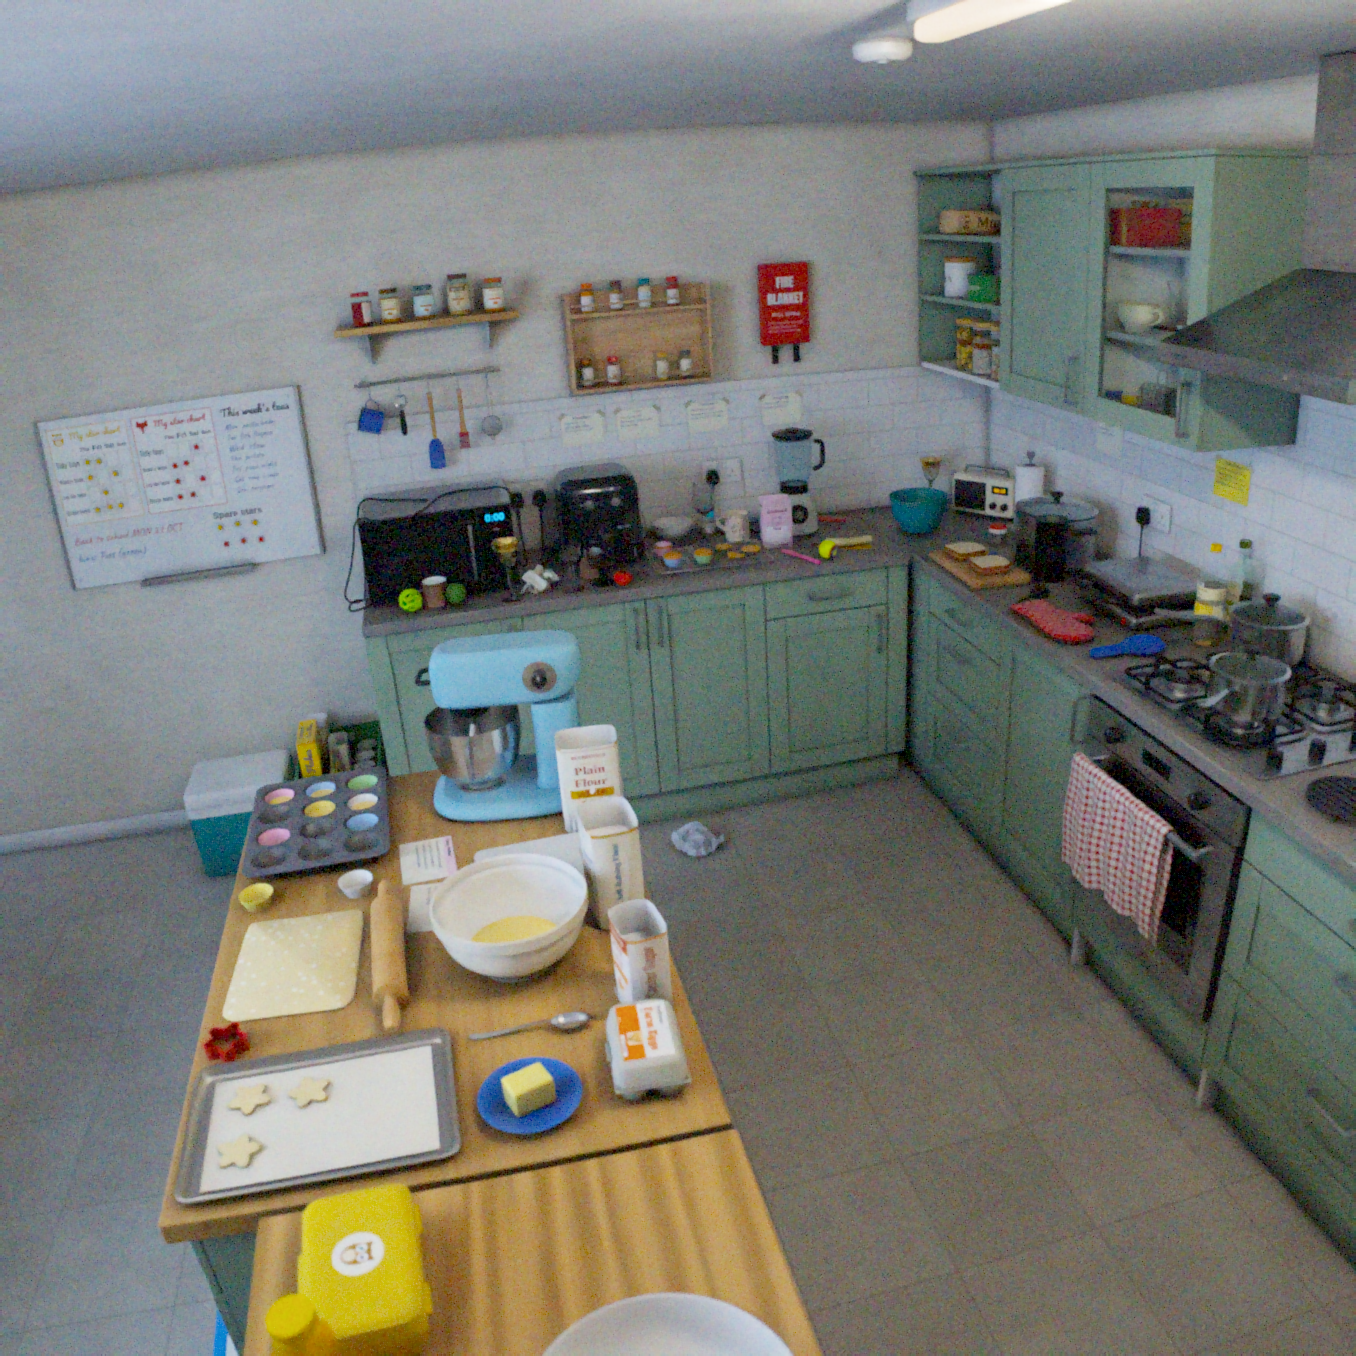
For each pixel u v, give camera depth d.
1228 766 2.230
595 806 1.919
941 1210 2.301
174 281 3.389
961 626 3.442
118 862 3.841
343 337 3.587
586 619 3.535
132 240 3.310
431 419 3.688
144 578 3.699
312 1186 1.372
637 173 3.611
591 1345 1.070
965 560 3.514
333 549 3.838
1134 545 3.401
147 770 3.961
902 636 3.825
